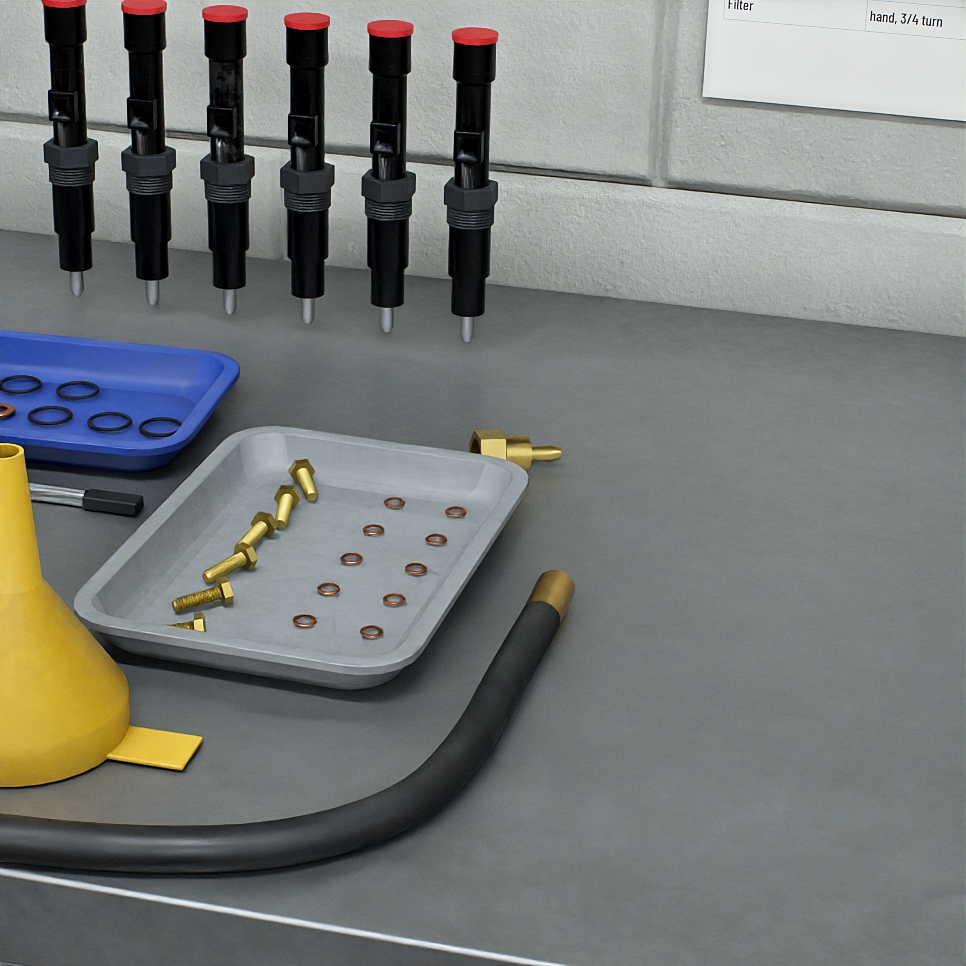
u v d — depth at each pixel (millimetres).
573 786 873
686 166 1292
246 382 1204
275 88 1332
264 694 927
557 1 1273
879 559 1045
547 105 1298
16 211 1400
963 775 887
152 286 1265
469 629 978
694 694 936
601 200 1311
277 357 1235
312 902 804
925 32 1229
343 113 1328
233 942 804
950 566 1041
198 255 1369
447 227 1339
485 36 1166
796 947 789
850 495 1103
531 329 1279
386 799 833
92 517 1062
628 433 1160
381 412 1175
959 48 1228
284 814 852
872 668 958
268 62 1326
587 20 1274
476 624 982
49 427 1142
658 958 781
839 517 1082
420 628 936
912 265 1284
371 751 891
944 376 1235
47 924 820
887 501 1098
